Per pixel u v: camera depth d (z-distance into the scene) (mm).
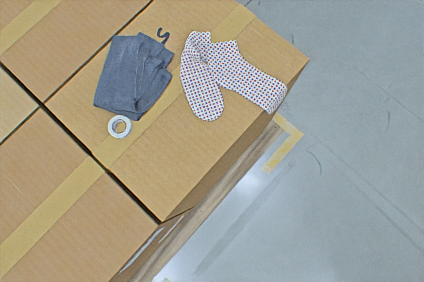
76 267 487
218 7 583
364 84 1310
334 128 1272
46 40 578
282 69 552
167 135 531
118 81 535
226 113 536
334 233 1180
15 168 525
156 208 504
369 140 1256
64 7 593
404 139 1253
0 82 562
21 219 506
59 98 551
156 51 562
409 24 1366
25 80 561
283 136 1270
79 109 546
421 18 1371
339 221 1190
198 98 541
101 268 486
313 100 1301
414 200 1199
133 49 548
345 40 1358
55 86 557
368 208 1197
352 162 1239
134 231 497
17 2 598
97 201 509
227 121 533
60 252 493
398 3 1391
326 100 1299
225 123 532
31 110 548
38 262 490
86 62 571
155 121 537
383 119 1274
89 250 492
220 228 1196
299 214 1200
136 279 1049
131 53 545
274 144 1264
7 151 532
